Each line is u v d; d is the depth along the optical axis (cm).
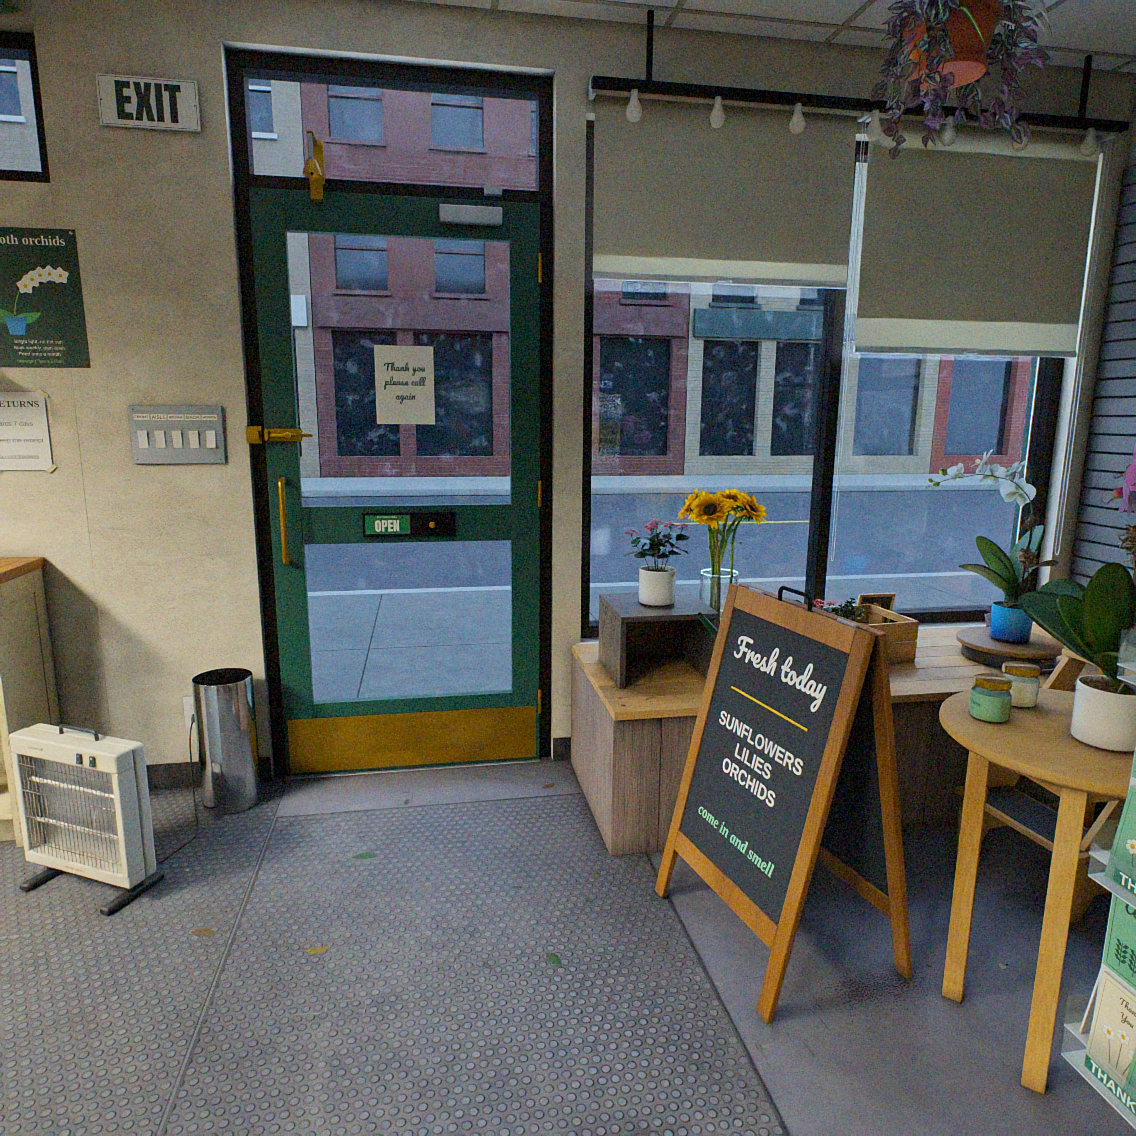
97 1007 187.0
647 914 222.6
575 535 305.4
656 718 246.1
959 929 188.1
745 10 265.1
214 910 223.6
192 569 282.4
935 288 310.7
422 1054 173.4
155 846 256.2
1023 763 152.8
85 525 273.3
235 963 201.5
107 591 278.7
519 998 190.3
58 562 274.0
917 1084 167.3
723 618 223.4
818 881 239.9
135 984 194.6
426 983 195.0
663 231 287.7
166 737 292.0
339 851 253.2
